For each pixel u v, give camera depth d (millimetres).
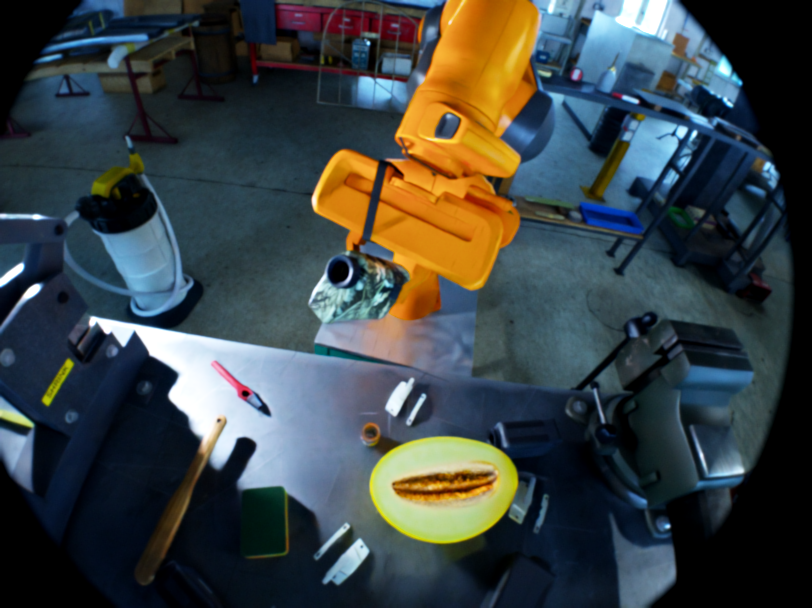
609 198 3012
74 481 483
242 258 2071
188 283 1772
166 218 1598
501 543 528
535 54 5584
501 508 501
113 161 2657
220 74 3823
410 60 3642
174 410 618
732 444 467
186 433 594
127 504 505
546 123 391
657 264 2456
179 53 3007
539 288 2152
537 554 519
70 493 473
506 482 527
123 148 2800
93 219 1218
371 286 336
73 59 2594
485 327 1909
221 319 1773
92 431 526
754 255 2070
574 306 2081
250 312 1820
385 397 680
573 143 3737
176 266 1636
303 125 3311
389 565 497
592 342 1911
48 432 476
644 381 623
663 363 587
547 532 542
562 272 2274
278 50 3627
